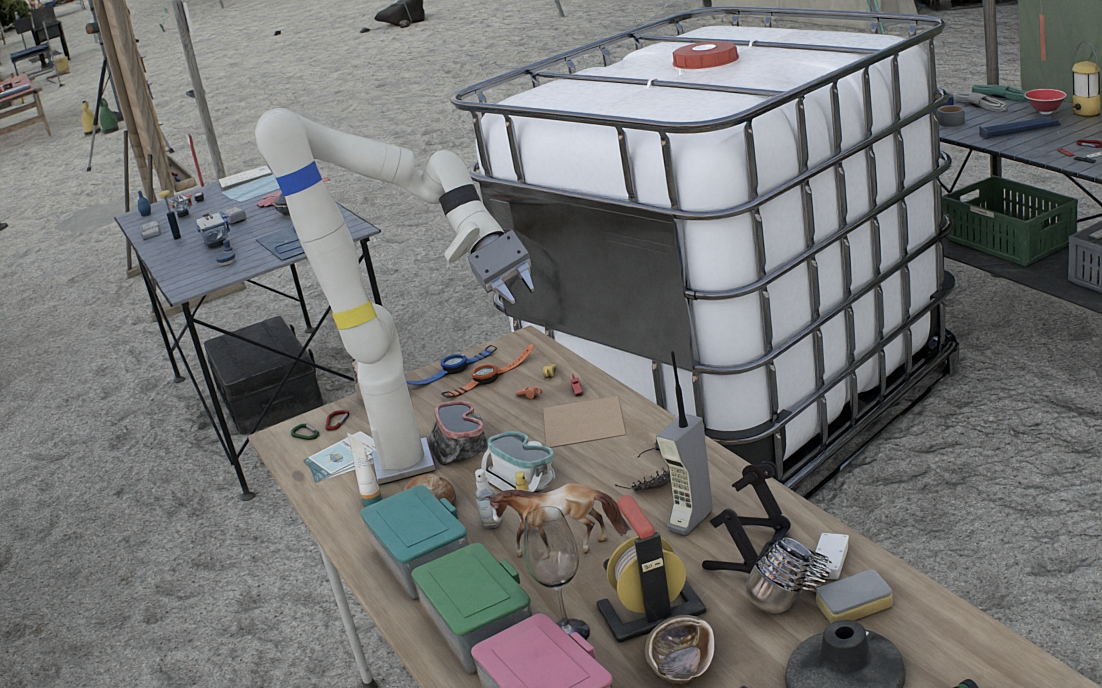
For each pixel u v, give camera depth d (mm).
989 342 3847
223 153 8395
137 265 6141
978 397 3540
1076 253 3413
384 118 8408
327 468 2344
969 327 3971
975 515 3001
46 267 6630
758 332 2899
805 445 3304
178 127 9693
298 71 11038
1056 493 3009
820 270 3033
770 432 2980
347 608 2658
